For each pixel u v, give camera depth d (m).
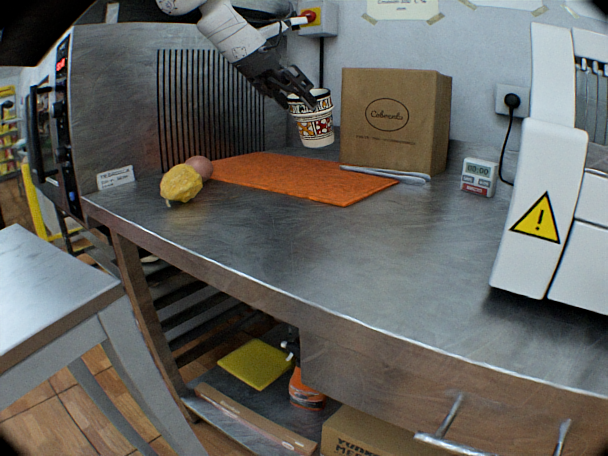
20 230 0.335
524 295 0.279
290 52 0.986
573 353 0.199
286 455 0.714
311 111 0.601
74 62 0.471
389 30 0.777
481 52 0.667
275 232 0.422
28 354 0.163
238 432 0.781
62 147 0.578
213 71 0.755
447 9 0.654
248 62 0.497
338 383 0.342
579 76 0.460
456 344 0.230
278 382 0.981
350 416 0.656
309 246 0.387
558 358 0.198
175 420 0.325
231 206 0.513
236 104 0.855
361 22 0.809
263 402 0.898
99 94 0.551
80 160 0.573
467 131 0.786
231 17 0.433
